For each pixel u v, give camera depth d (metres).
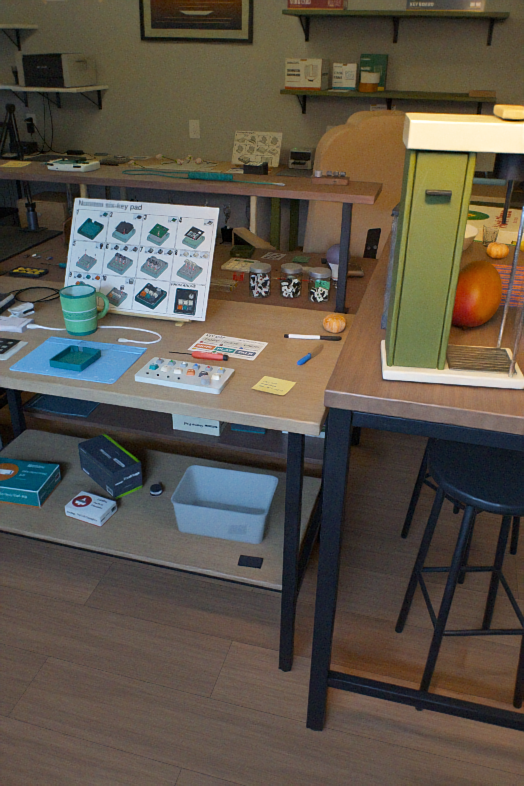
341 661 1.750
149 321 1.775
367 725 1.583
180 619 1.871
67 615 1.876
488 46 3.642
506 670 1.728
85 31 4.190
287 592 1.585
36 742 1.530
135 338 1.673
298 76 3.706
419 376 1.152
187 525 1.866
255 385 1.451
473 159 0.996
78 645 1.783
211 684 1.681
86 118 4.445
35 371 1.494
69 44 4.253
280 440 2.253
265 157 4.082
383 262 1.806
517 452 1.484
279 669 1.725
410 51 3.756
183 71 4.141
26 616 1.870
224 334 1.703
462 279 1.351
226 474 2.089
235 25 3.934
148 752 1.514
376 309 1.485
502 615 1.898
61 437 2.268
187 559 1.743
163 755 1.508
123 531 1.838
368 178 2.498
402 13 3.383
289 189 1.769
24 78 4.022
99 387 1.435
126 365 1.528
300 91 3.684
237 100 4.133
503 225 2.031
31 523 1.862
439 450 1.487
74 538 1.809
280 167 4.132
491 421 1.080
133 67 4.212
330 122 4.044
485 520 2.281
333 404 1.145
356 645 1.798
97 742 1.533
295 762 1.498
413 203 1.038
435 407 1.096
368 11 3.420
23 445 2.219
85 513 1.853
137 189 4.575
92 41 4.206
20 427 2.281
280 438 2.264
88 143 4.521
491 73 3.696
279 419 1.330
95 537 1.814
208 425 2.264
